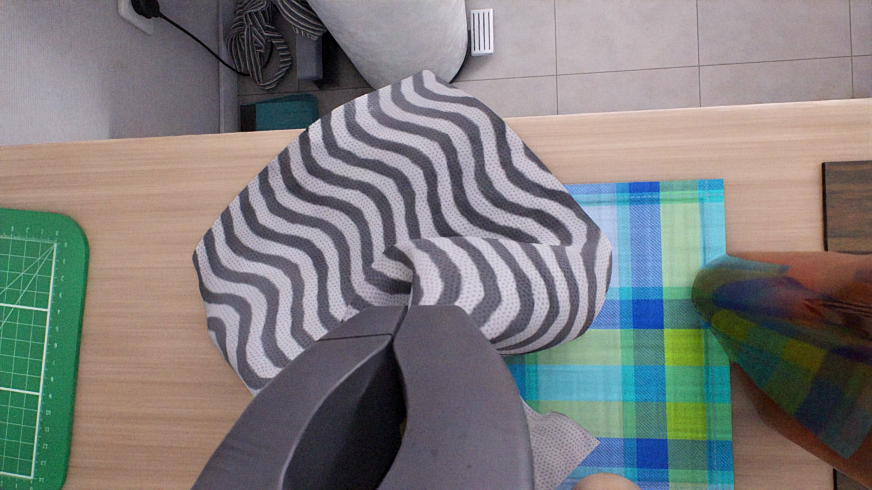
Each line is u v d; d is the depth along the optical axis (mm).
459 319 132
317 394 104
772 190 235
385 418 128
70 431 278
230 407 267
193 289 271
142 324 274
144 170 276
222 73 1178
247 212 267
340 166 258
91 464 277
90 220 279
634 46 1127
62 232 278
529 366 245
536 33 1155
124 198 277
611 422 240
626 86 1128
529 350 192
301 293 248
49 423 277
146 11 889
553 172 248
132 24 894
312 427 99
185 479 270
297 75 1116
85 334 279
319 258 256
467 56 1174
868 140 230
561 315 191
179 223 273
